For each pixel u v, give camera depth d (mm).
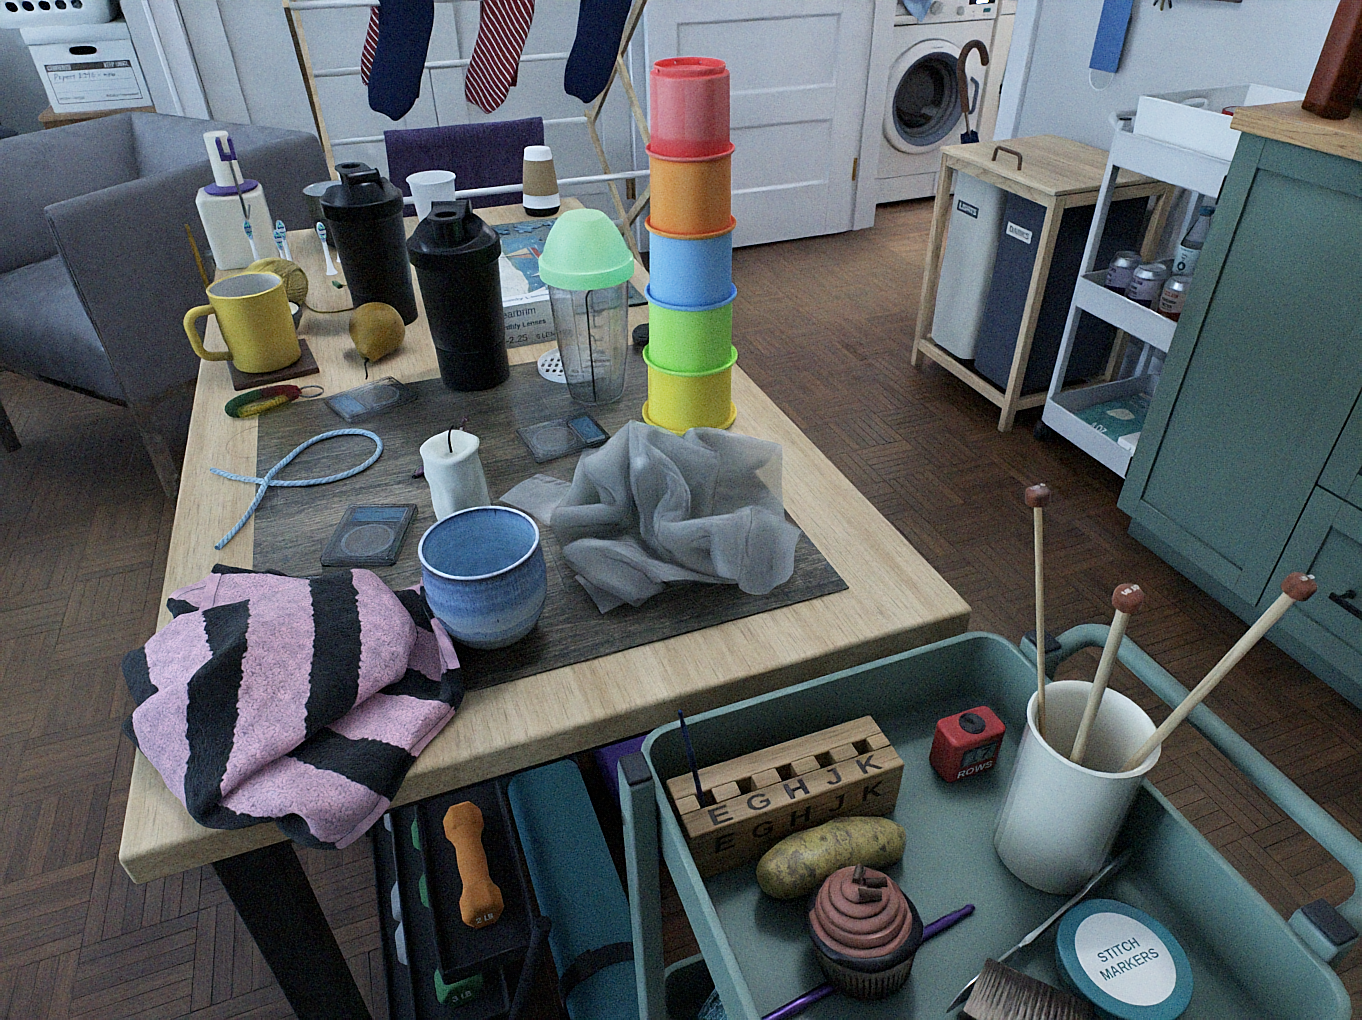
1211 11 2003
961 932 529
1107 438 2043
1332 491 1454
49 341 1934
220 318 989
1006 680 645
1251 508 1611
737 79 3188
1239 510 1636
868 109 3449
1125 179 2048
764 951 521
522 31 1622
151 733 556
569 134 3232
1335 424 1425
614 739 627
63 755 1513
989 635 642
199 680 555
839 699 624
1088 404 2277
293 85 2845
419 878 1137
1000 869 562
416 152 2094
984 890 550
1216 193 1656
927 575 729
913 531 2000
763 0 3061
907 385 2577
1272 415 1533
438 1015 998
